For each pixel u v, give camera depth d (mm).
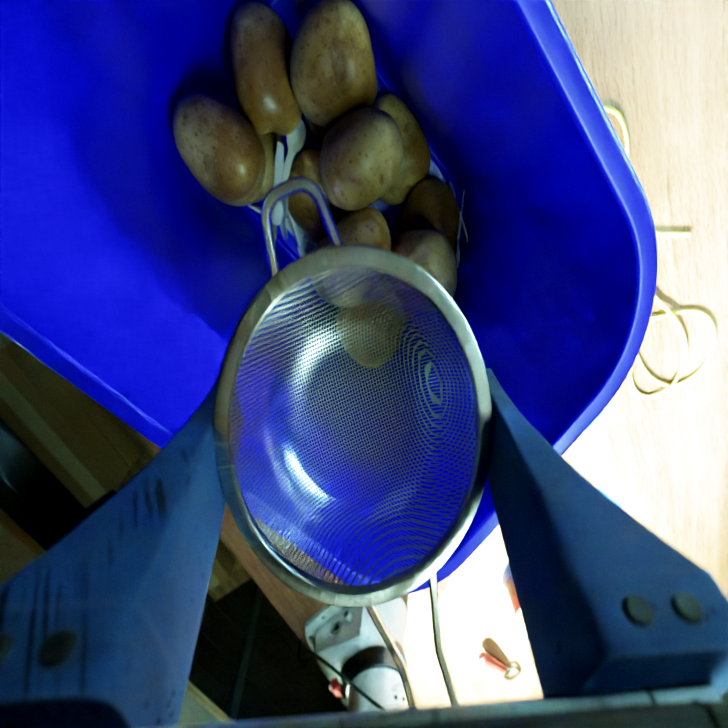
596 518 81
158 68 329
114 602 64
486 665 929
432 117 412
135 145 335
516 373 328
